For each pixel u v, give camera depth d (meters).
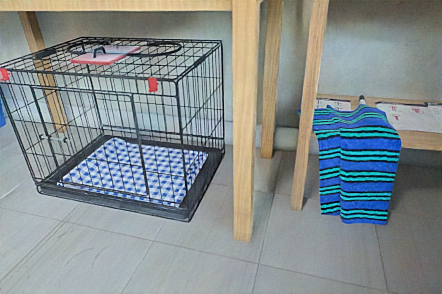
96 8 0.767
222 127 1.474
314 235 0.993
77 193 1.159
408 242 0.953
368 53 1.159
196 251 0.956
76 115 1.707
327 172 0.980
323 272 0.874
